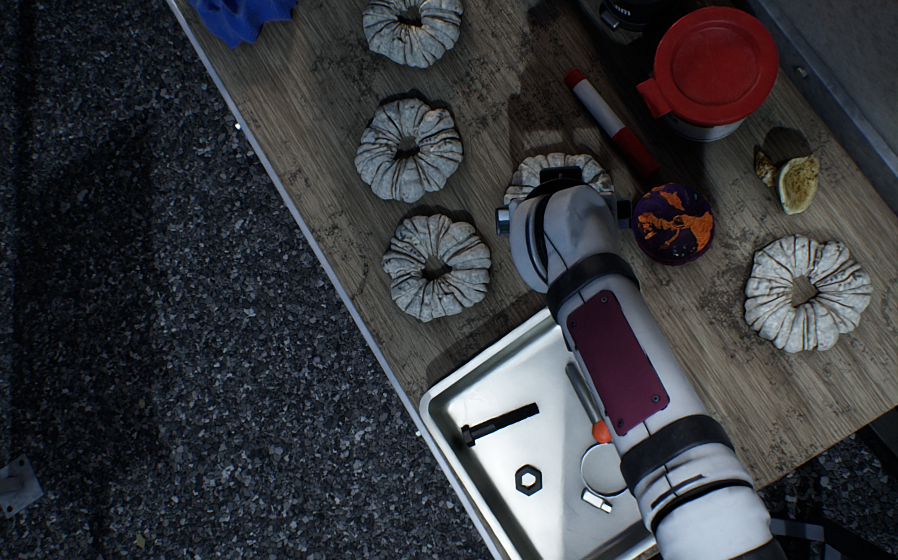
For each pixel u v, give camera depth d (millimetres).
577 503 764
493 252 812
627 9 768
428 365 810
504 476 780
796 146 769
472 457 785
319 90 870
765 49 701
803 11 706
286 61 881
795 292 753
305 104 871
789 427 740
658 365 404
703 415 383
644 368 404
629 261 786
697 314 767
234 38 886
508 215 635
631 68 808
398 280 805
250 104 883
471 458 783
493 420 778
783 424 741
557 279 461
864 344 737
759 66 704
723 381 756
